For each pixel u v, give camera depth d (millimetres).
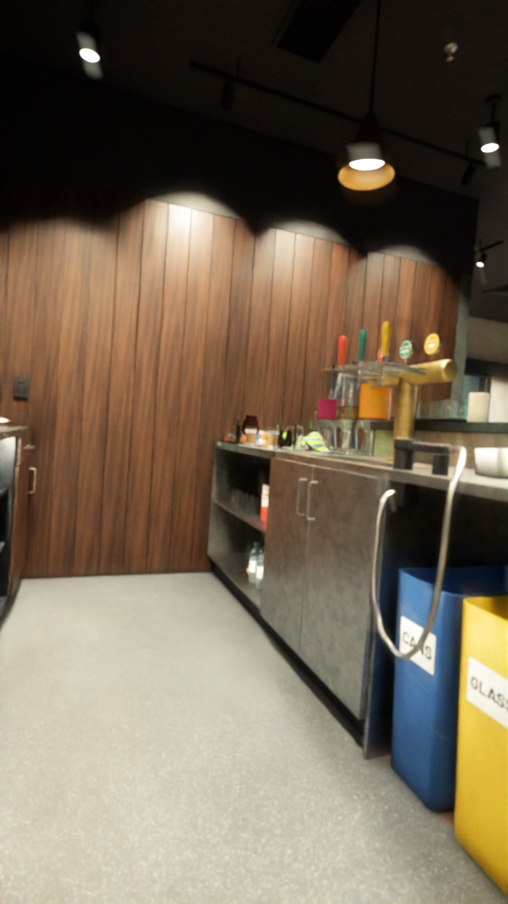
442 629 1247
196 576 3154
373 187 1960
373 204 3541
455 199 3796
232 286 3204
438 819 1251
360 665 1473
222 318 3193
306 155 3334
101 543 3006
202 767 1381
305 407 3445
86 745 1440
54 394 2861
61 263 2833
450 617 1234
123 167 2922
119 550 3047
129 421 3022
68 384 2885
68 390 2887
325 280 3441
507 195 3775
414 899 1027
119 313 2963
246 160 3187
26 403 2812
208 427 3203
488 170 3214
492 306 6745
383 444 2357
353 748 1514
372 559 1367
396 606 1468
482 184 3643
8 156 2706
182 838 1138
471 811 1143
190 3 2265
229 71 2677
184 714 1630
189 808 1229
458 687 1255
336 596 1625
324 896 1019
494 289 5992
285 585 2008
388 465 1728
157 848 1106
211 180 3114
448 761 1266
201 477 3206
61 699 1666
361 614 1482
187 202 3068
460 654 1247
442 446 1288
